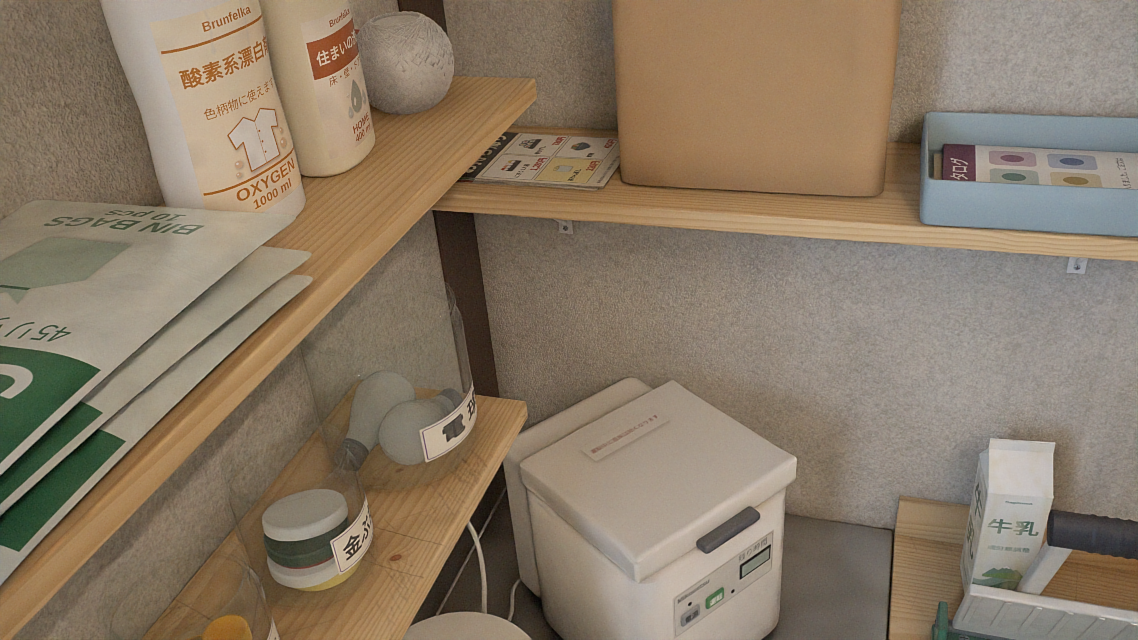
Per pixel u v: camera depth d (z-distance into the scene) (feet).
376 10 3.245
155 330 1.526
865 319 3.837
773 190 3.122
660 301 4.082
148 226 1.822
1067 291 3.532
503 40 3.678
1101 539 2.664
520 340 4.420
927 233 2.886
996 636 3.621
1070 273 3.493
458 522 2.739
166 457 1.566
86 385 1.403
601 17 3.517
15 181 1.977
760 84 2.954
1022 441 3.600
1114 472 3.862
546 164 3.436
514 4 3.591
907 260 3.654
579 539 3.425
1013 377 3.777
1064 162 3.074
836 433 4.166
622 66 3.060
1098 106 3.174
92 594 2.291
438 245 3.866
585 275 4.127
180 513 2.560
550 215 3.247
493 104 2.790
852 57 2.840
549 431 3.817
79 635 2.265
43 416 1.340
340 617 2.462
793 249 3.772
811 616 3.955
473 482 2.860
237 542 2.719
